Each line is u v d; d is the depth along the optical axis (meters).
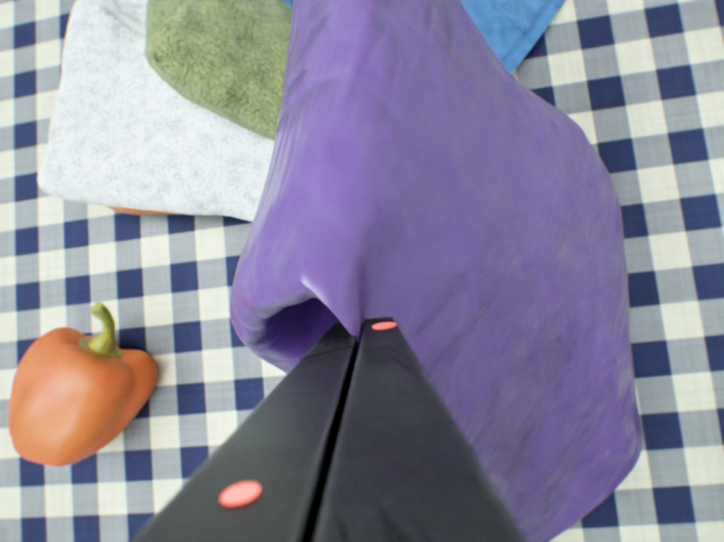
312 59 0.159
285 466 0.060
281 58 0.316
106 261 0.399
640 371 0.328
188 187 0.336
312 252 0.119
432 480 0.053
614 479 0.278
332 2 0.161
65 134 0.334
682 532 0.314
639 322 0.331
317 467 0.059
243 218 0.352
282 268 0.123
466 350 0.177
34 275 0.409
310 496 0.053
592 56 0.354
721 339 0.322
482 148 0.181
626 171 0.342
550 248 0.209
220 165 0.331
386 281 0.140
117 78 0.344
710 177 0.333
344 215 0.125
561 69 0.357
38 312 0.405
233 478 0.060
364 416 0.071
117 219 0.402
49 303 0.404
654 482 0.320
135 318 0.390
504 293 0.189
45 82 0.427
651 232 0.336
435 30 0.178
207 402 0.374
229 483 0.059
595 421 0.257
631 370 0.278
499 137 0.191
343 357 0.100
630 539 0.318
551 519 0.257
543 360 0.218
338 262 0.119
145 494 0.374
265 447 0.066
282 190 0.140
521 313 0.200
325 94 0.142
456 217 0.163
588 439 0.256
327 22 0.159
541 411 0.225
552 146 0.219
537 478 0.237
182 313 0.384
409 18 0.168
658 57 0.347
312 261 0.118
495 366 0.193
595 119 0.349
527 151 0.204
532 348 0.211
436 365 0.165
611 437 0.269
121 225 0.401
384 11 0.159
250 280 0.140
